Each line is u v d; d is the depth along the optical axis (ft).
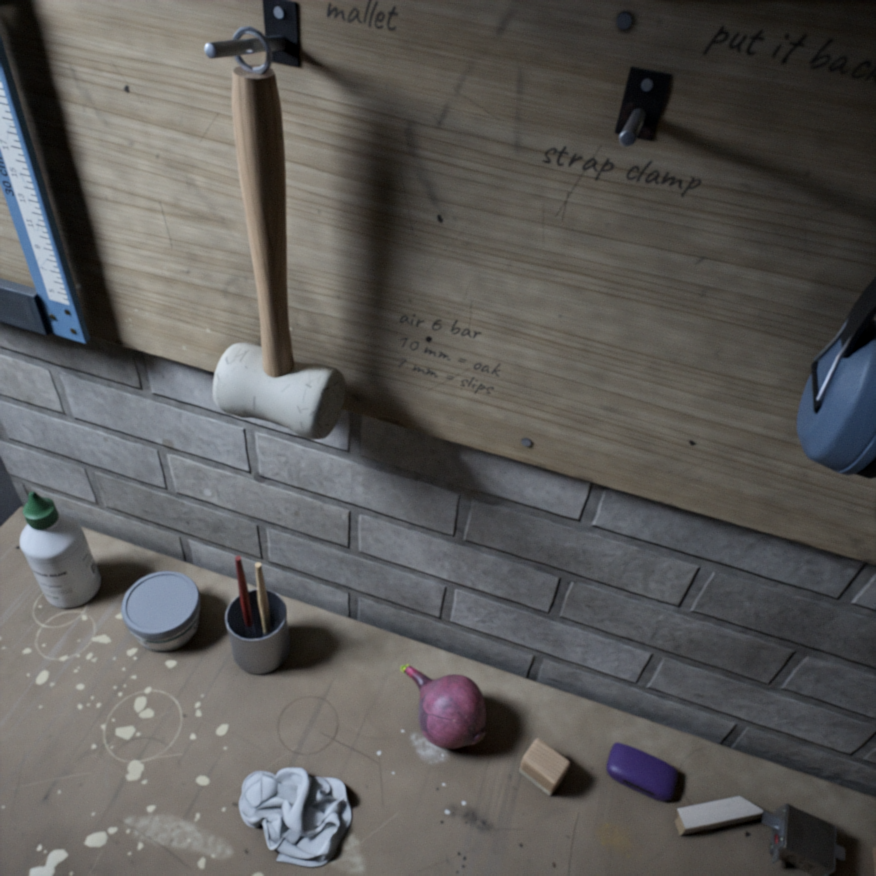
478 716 2.483
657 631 2.427
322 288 1.866
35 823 2.307
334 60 1.482
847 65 1.221
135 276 2.043
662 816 2.482
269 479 2.554
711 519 2.038
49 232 1.937
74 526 2.692
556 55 1.349
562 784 2.530
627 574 2.292
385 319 1.867
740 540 2.054
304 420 1.880
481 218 1.605
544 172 1.496
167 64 1.602
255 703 2.641
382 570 2.696
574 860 2.362
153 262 1.989
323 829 2.352
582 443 1.928
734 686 2.488
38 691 2.606
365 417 2.205
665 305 1.602
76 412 2.656
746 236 1.453
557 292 1.664
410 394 2.007
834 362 1.335
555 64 1.359
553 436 1.944
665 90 1.326
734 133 1.340
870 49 1.198
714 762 2.629
